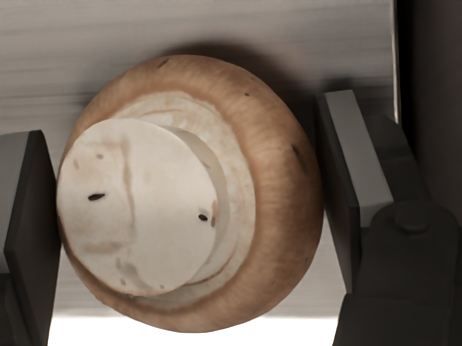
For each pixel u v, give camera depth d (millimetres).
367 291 117
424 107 185
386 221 128
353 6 167
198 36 174
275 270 152
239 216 151
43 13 178
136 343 201
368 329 104
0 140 160
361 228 135
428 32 178
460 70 173
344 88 173
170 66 160
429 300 114
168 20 174
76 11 176
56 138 187
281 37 171
